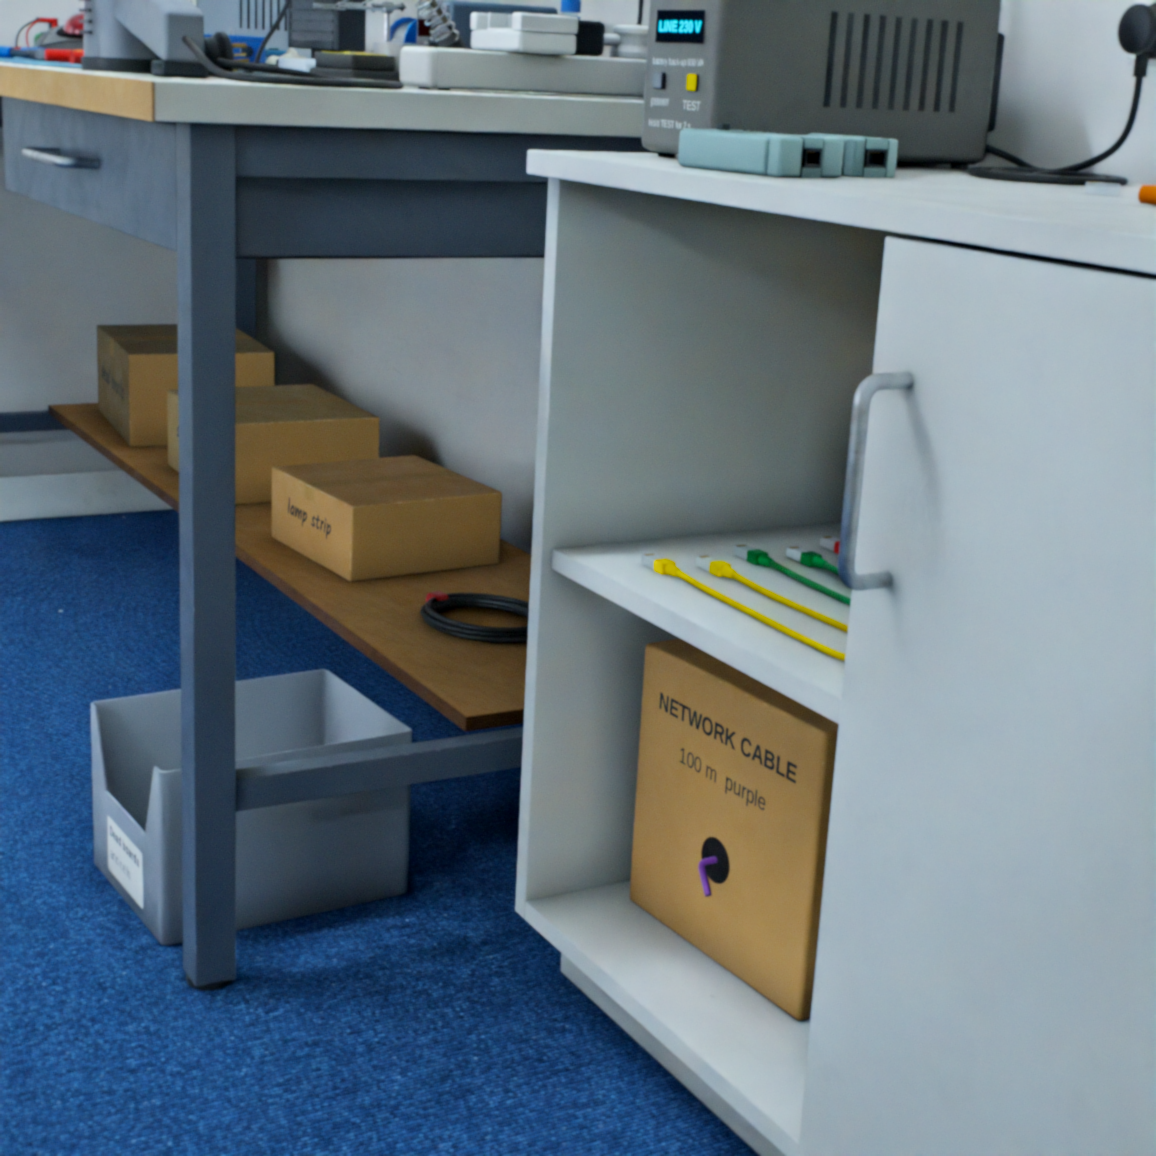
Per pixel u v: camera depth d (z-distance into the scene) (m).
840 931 1.150
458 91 1.513
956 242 1.070
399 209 1.501
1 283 2.950
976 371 0.994
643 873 1.572
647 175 1.269
